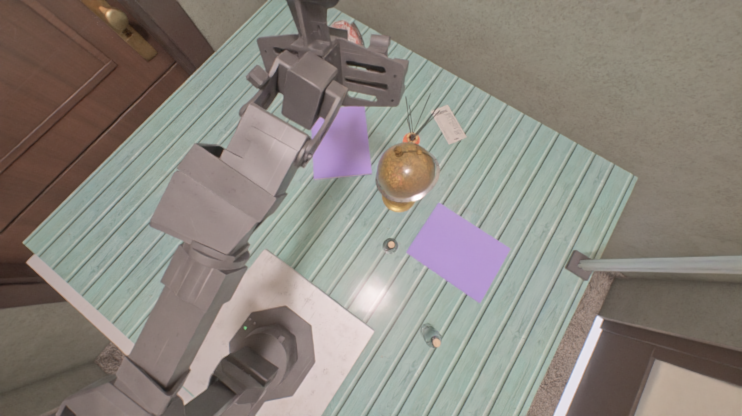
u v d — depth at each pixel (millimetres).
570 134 886
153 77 926
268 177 177
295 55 208
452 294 654
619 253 1299
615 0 547
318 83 187
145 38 843
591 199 713
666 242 1048
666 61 582
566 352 1430
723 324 974
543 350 623
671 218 935
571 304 648
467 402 597
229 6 928
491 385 605
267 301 639
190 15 840
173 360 191
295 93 196
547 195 716
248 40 845
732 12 472
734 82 547
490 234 690
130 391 196
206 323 199
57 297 971
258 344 541
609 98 717
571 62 696
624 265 535
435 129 766
